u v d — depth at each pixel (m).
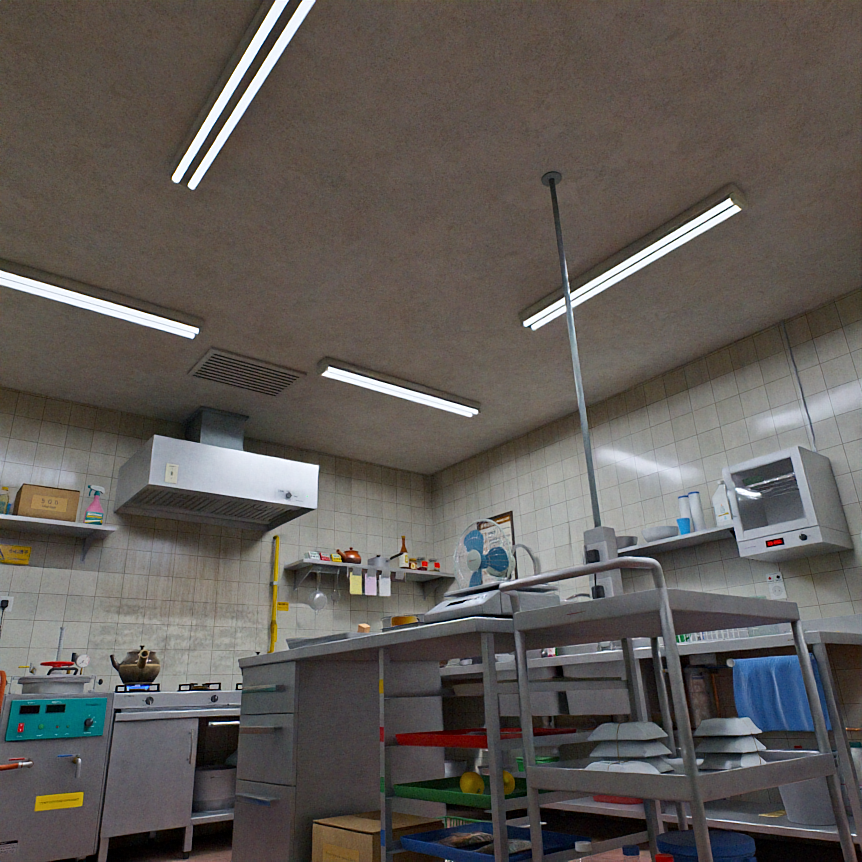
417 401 4.454
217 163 2.558
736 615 1.503
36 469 4.170
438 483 6.029
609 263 3.192
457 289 3.402
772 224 3.021
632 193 2.799
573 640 2.022
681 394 4.250
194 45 2.101
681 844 1.472
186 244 2.993
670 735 1.871
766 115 2.445
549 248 3.120
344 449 5.459
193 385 4.286
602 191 2.781
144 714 3.514
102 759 3.324
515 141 2.514
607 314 3.681
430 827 2.014
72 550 4.150
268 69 2.100
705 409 4.097
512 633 1.729
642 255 3.069
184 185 2.550
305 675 2.356
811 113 2.445
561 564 4.732
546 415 4.964
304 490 4.463
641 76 2.270
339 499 5.470
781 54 2.212
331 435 5.166
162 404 4.531
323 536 5.269
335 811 2.269
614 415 4.633
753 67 2.254
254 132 2.427
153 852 3.654
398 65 2.195
